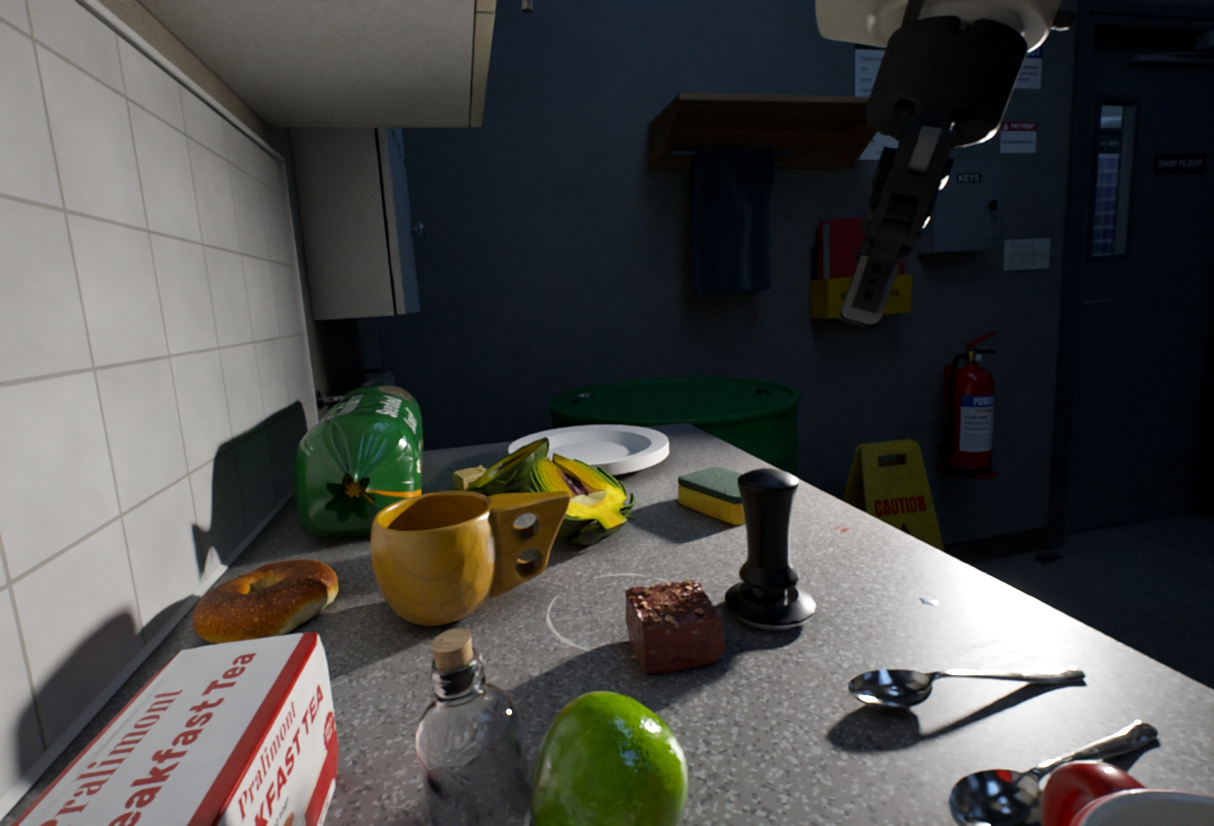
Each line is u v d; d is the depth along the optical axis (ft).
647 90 5.858
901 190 1.016
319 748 0.856
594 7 5.642
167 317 1.561
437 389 5.782
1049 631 1.213
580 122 5.754
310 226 3.123
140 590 1.327
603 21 5.678
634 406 4.344
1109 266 7.758
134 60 1.511
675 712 1.041
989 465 6.750
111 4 1.482
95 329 1.251
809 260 6.495
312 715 0.839
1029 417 7.473
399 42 1.951
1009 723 0.970
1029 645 1.171
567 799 0.661
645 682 1.127
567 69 5.661
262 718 0.716
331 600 1.496
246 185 2.258
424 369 5.729
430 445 5.837
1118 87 7.418
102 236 1.306
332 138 3.092
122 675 1.228
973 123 1.086
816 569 1.537
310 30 1.833
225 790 0.609
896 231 1.038
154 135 1.580
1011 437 7.450
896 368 6.934
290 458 2.493
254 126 2.509
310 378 2.918
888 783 0.868
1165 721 0.955
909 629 1.248
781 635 1.254
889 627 1.260
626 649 1.237
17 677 0.963
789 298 6.505
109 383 1.282
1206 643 5.692
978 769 0.883
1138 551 7.618
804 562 1.580
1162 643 5.731
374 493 1.846
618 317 6.097
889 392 6.956
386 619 1.414
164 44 1.750
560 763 0.686
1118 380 8.048
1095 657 1.123
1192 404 8.416
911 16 1.085
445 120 2.788
